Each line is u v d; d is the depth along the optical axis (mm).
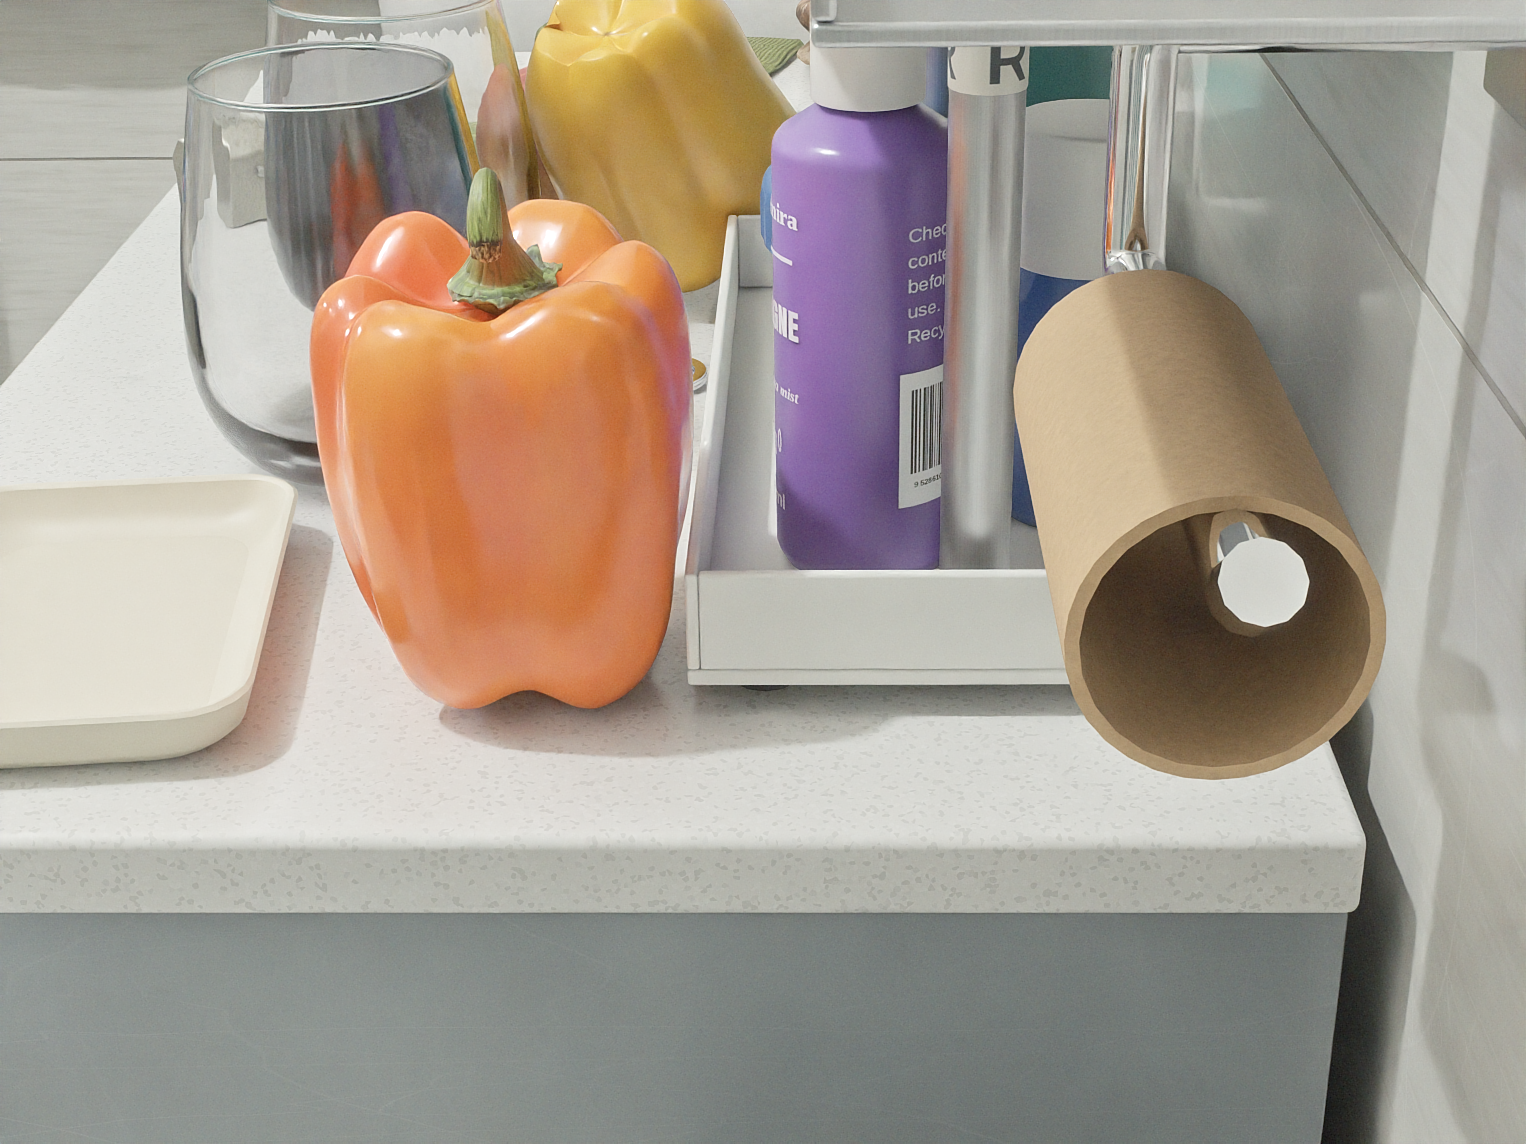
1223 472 330
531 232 518
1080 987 499
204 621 559
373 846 480
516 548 486
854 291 518
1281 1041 505
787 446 547
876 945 496
